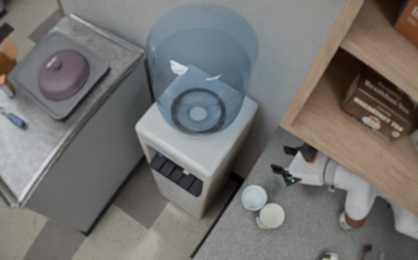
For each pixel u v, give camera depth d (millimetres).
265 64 940
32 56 1139
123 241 1752
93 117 1094
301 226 982
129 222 1807
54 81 1019
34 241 1665
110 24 1279
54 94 1025
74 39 1193
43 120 1022
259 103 1136
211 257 921
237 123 1025
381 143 540
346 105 541
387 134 532
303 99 457
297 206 1012
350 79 599
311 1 644
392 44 339
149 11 1043
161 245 1765
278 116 1131
